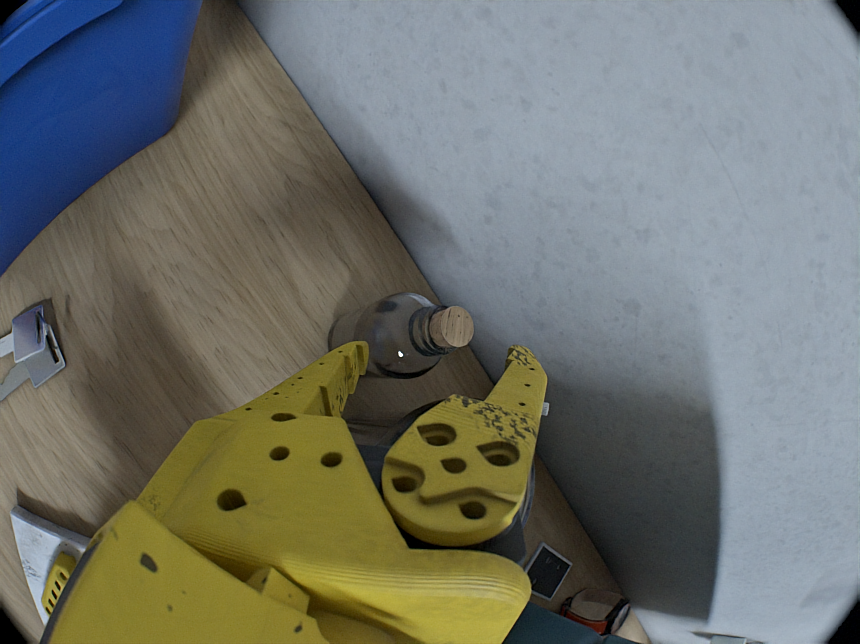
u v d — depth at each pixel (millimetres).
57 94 56
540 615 133
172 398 153
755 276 100
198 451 55
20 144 54
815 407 93
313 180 213
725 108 75
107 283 137
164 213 159
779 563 136
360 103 189
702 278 120
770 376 111
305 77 202
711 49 65
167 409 150
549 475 298
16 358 91
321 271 210
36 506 84
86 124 87
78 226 126
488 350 256
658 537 243
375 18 141
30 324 100
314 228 210
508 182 162
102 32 52
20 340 94
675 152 100
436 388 244
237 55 186
